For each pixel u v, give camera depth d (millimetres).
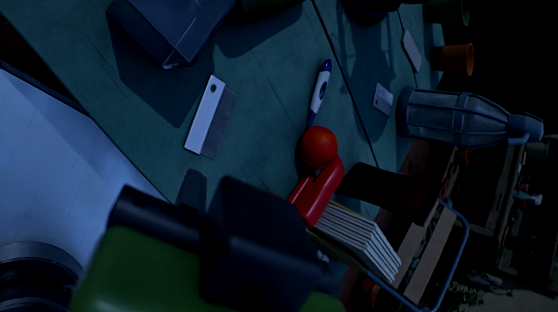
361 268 471
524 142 443
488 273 2100
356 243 412
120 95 270
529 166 2280
